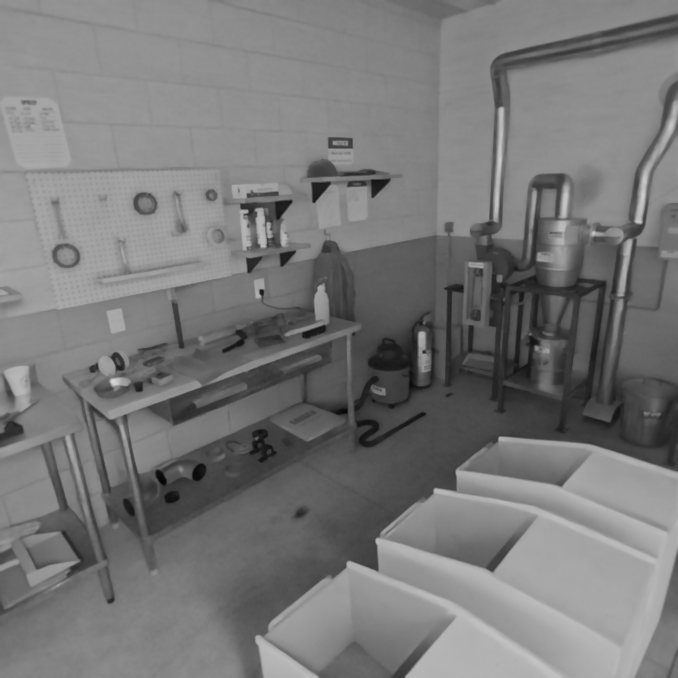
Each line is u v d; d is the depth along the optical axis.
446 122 3.955
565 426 3.376
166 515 2.315
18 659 1.870
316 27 2.948
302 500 2.724
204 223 2.646
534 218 3.539
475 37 3.612
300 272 3.244
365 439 3.279
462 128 3.871
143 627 1.981
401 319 4.172
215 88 2.565
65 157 2.132
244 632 1.938
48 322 2.214
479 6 3.508
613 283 3.144
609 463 1.733
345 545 2.374
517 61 3.146
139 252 2.423
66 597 2.146
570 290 3.219
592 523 1.532
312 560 2.289
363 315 3.799
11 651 1.904
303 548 2.367
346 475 2.935
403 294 4.121
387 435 3.311
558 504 1.602
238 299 2.931
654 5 2.832
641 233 3.083
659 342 3.269
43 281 2.167
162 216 2.471
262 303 3.067
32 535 2.089
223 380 2.269
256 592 2.125
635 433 3.086
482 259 3.734
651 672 1.712
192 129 2.519
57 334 2.251
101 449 2.437
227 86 2.611
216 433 3.011
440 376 4.258
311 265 3.302
